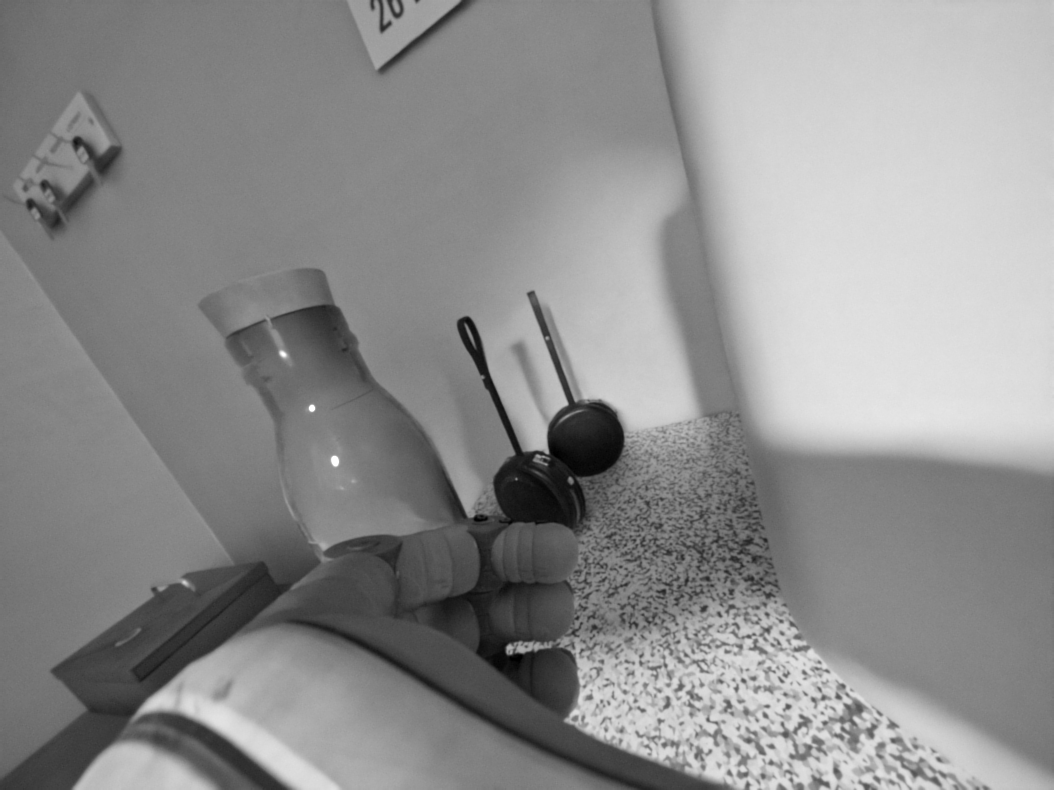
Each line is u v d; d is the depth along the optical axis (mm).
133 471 650
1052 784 76
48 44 430
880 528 86
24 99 471
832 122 65
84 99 430
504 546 85
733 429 312
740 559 193
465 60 310
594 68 286
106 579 592
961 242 58
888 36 56
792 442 98
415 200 366
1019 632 71
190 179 438
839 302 75
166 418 633
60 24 415
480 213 352
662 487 274
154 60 396
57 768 416
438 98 327
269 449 578
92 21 402
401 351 436
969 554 73
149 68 402
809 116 68
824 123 66
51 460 573
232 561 743
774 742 123
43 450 568
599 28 277
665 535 228
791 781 113
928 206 59
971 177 55
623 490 289
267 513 645
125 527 625
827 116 66
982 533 70
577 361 376
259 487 624
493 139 325
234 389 552
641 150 296
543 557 82
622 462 329
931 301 63
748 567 187
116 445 639
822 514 98
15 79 464
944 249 60
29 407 566
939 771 104
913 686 95
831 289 76
